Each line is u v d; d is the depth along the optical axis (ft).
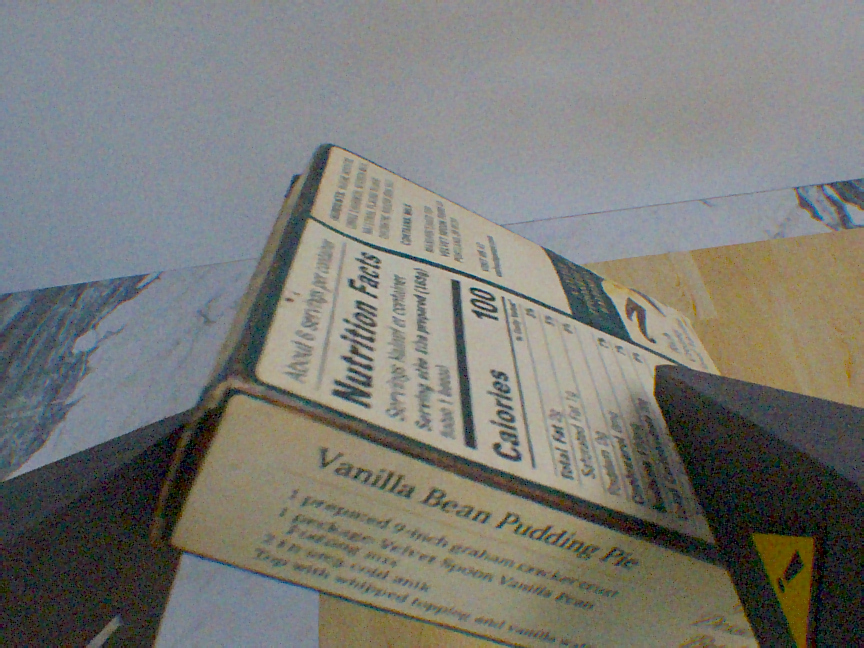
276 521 0.269
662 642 0.333
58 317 1.654
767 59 1.341
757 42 1.306
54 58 1.202
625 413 0.345
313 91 1.315
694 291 1.493
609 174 1.572
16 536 0.197
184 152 1.408
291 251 0.320
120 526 0.256
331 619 1.145
